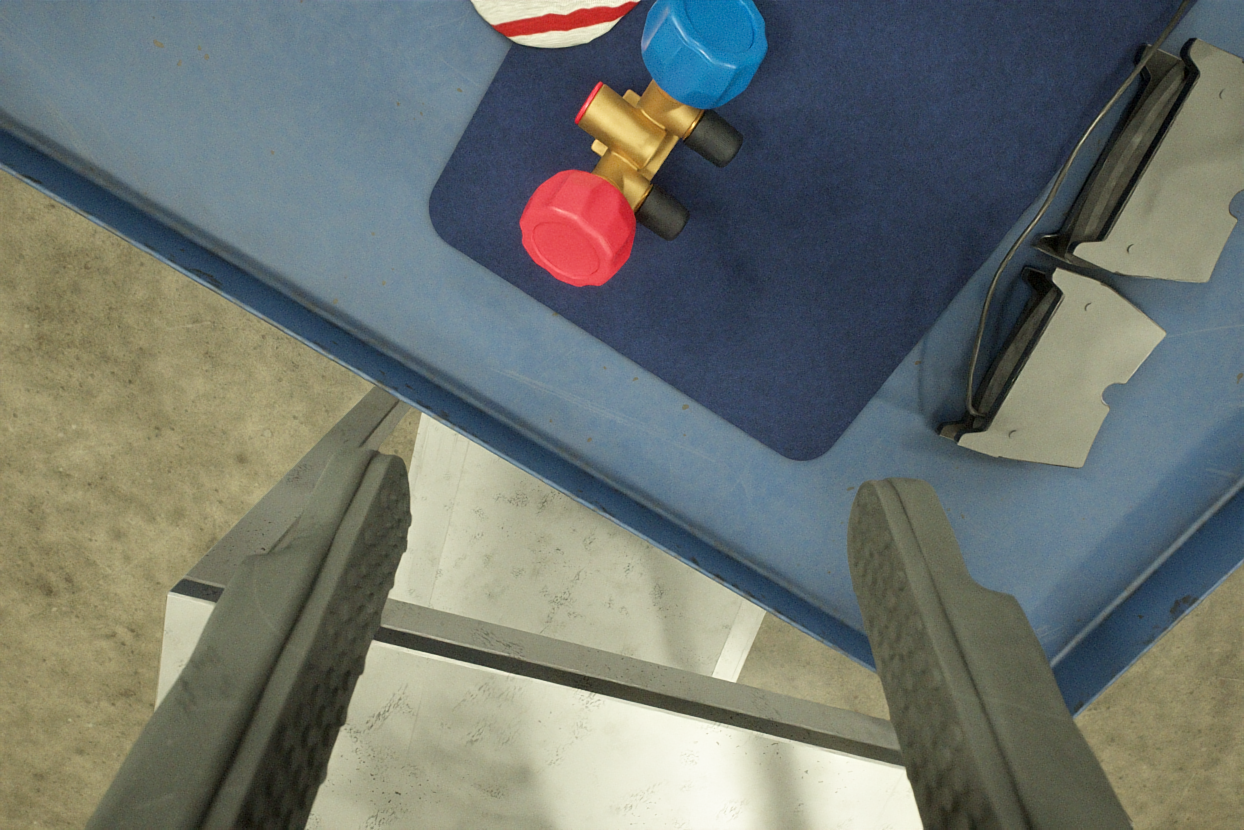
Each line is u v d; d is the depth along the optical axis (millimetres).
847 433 399
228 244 365
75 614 1451
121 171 353
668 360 382
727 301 372
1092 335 348
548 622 1078
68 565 1413
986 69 335
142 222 349
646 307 373
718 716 452
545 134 345
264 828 83
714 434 399
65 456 1336
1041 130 344
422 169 353
